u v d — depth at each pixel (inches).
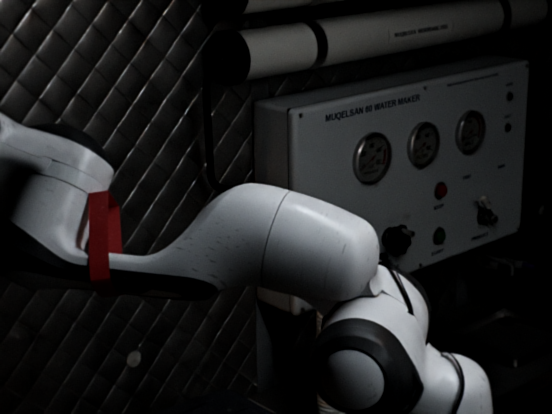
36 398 72.89
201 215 46.27
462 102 89.25
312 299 46.63
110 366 76.54
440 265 99.84
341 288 45.00
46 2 67.12
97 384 76.10
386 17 82.61
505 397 84.88
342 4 84.29
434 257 91.16
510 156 95.41
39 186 47.21
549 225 110.73
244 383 85.92
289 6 75.94
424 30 84.85
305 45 76.75
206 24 75.81
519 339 95.51
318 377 43.97
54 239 46.63
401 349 43.80
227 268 45.61
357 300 45.83
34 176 47.53
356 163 81.59
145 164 74.84
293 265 44.84
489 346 94.23
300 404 85.09
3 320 69.89
